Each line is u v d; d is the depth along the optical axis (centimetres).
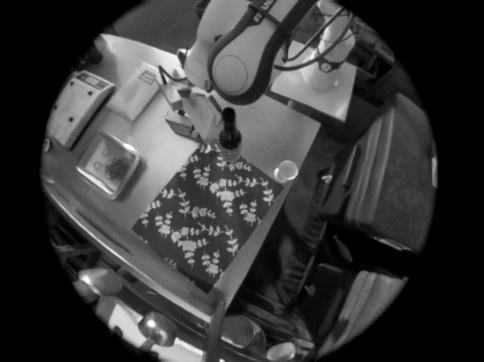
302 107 85.8
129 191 49.2
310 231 116.3
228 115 29.5
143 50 60.3
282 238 123.6
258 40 19.9
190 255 45.8
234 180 50.2
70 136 48.9
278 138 53.4
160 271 44.9
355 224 46.3
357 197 49.3
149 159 51.3
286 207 128.3
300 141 53.4
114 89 56.4
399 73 106.9
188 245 46.3
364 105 148.6
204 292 44.0
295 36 129.3
